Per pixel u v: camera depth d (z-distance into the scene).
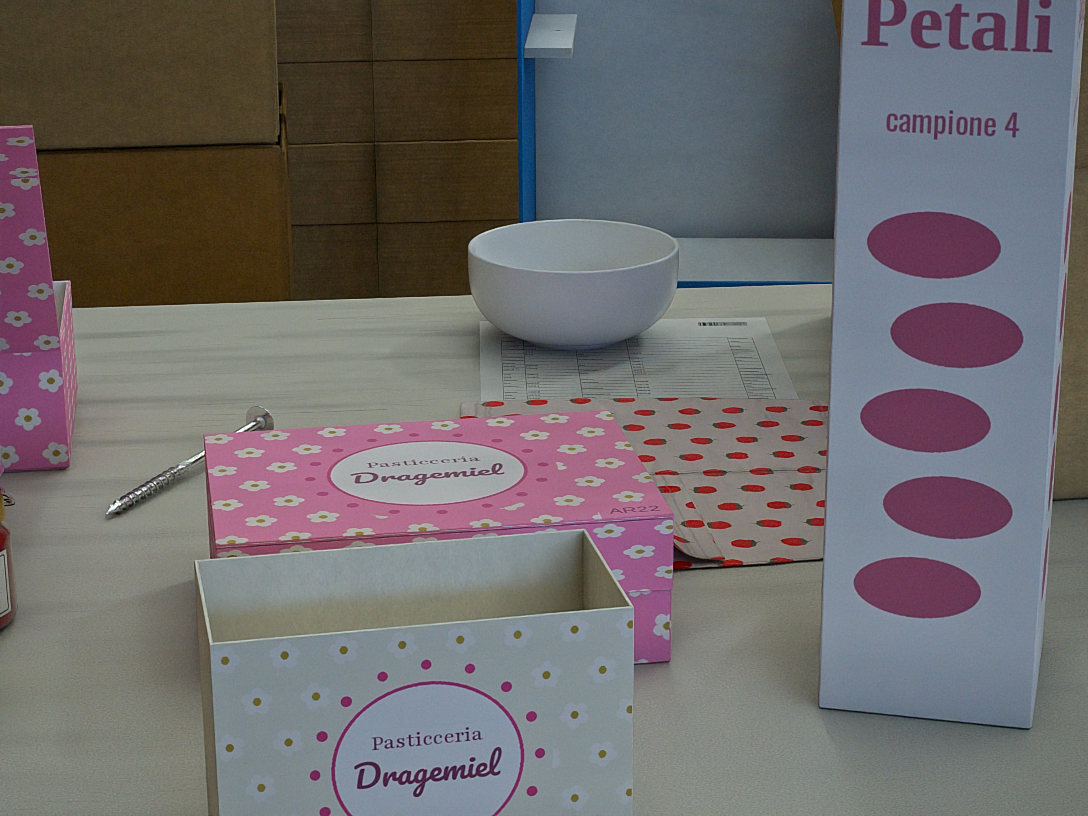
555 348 1.669
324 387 1.593
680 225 3.075
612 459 1.218
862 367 1.064
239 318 1.750
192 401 1.566
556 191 3.067
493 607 1.019
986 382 1.052
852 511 1.086
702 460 1.446
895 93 1.022
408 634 0.920
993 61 1.008
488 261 1.639
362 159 3.196
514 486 1.181
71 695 1.140
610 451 1.230
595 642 0.938
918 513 1.079
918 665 1.102
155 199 2.704
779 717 1.114
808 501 1.378
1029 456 1.058
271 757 0.925
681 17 2.989
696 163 3.048
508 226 1.733
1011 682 1.093
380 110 3.183
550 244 1.752
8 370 1.414
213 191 2.708
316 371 1.627
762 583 1.268
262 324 1.735
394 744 0.934
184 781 1.055
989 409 1.056
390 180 3.209
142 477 1.428
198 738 1.096
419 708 0.931
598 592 0.994
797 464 1.438
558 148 3.049
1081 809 1.026
